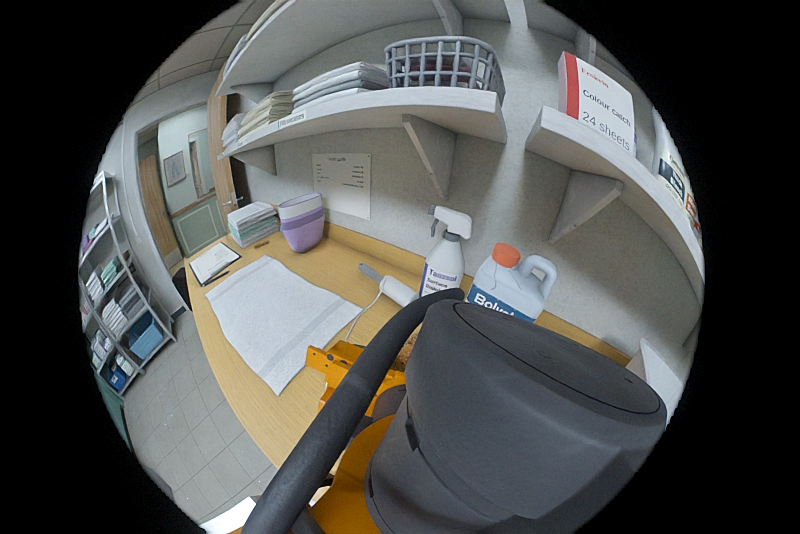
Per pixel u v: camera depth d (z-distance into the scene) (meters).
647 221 0.112
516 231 0.389
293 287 0.539
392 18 0.158
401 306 0.516
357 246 0.710
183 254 2.238
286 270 0.597
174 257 1.924
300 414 0.277
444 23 0.116
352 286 0.565
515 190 0.343
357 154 0.512
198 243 2.061
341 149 0.536
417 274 0.615
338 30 0.199
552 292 0.393
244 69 0.247
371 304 0.509
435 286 0.451
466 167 0.380
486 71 0.103
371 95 0.149
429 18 0.145
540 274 0.396
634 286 0.207
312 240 0.687
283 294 0.513
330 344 0.410
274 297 0.500
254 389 0.293
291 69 0.401
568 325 0.378
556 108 0.179
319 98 0.232
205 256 0.647
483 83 0.115
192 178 1.542
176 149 1.035
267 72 0.352
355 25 0.184
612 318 0.282
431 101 0.127
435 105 0.129
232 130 0.408
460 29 0.139
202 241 2.121
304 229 0.628
